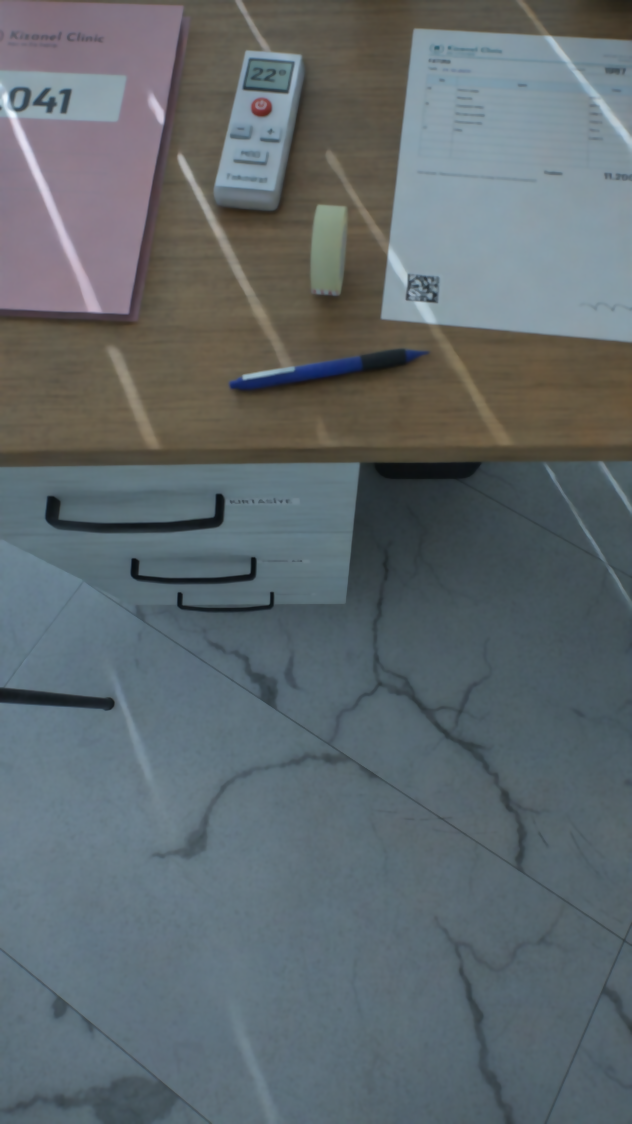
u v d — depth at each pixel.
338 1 0.483
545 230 0.418
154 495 0.512
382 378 0.389
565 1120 0.886
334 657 1.075
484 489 1.155
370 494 1.157
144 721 1.052
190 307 0.407
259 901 0.971
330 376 0.390
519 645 1.073
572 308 0.400
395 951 0.948
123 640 1.091
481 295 0.405
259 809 1.009
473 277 0.409
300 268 0.414
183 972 0.946
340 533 0.625
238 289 0.411
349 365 0.382
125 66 0.458
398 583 1.109
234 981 0.941
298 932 0.958
